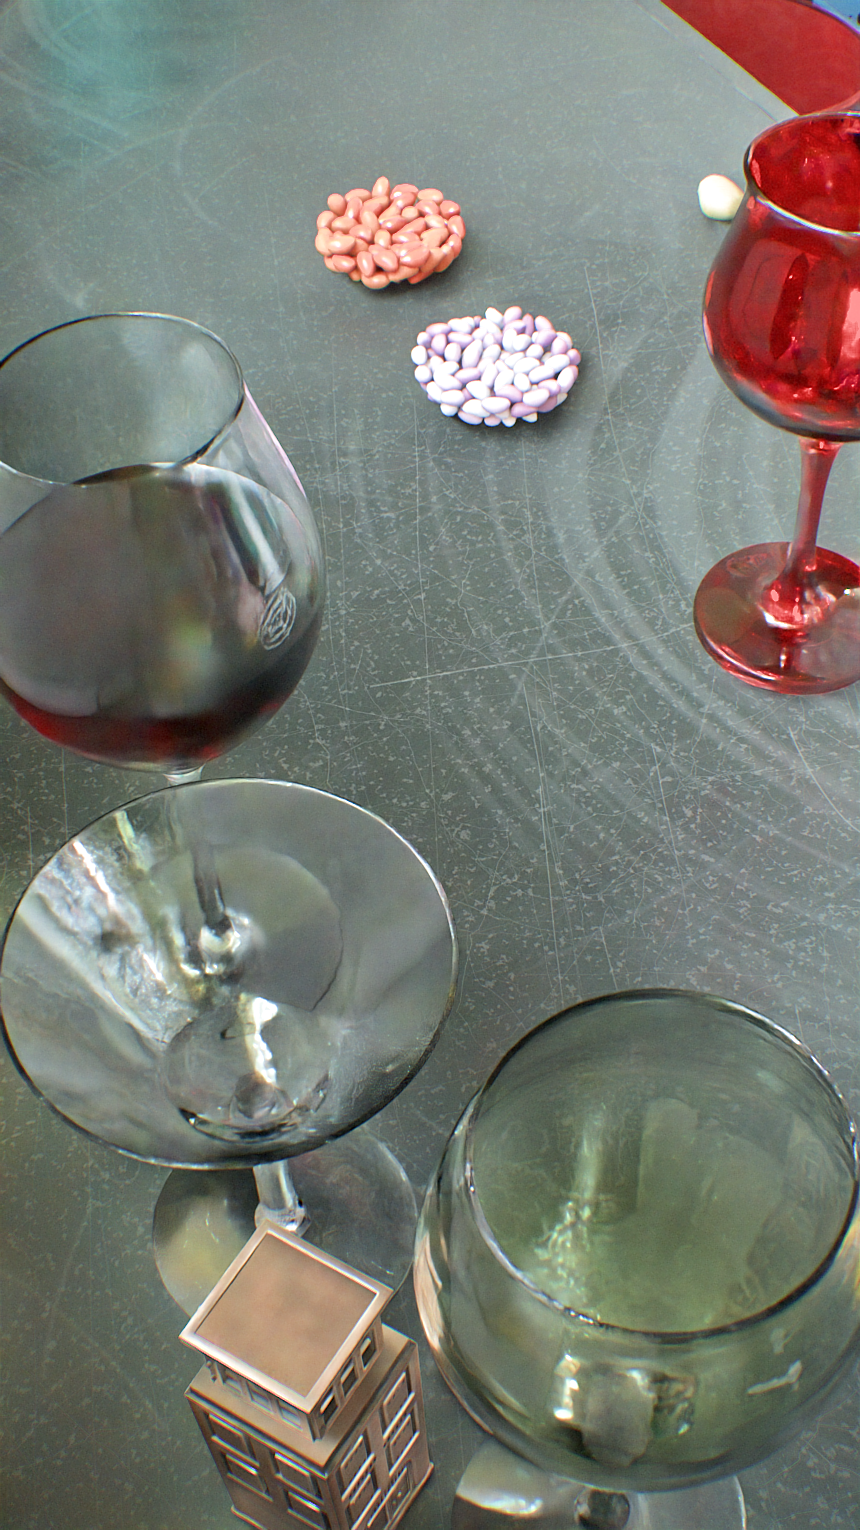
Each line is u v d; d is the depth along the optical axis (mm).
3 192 886
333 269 813
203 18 992
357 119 914
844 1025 571
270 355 792
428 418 761
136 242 851
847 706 655
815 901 602
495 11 984
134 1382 504
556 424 756
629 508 723
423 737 652
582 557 707
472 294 815
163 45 974
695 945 593
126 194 878
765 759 641
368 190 871
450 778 640
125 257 844
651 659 672
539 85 931
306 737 654
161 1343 512
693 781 636
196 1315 380
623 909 603
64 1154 552
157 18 995
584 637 680
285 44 968
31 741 657
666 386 770
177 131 914
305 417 764
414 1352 411
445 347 756
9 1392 502
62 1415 498
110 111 931
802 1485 478
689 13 1971
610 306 806
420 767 644
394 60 952
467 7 988
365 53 958
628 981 585
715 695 660
